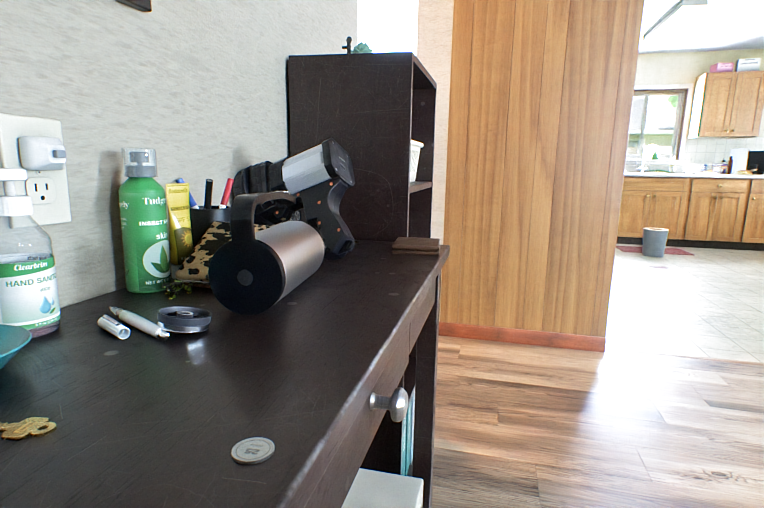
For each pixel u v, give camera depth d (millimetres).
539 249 2576
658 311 3353
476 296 2700
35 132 513
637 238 6271
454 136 2576
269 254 515
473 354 2516
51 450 281
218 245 669
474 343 2673
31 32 508
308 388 361
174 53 723
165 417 318
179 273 627
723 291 3946
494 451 1667
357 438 453
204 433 300
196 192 794
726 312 3366
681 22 4766
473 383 2181
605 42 2337
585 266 2536
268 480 257
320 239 682
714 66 6050
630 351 2603
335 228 805
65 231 560
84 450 281
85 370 387
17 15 494
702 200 5947
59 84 542
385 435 1183
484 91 2502
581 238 2517
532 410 1952
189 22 752
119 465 268
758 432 1837
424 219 1464
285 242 565
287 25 1083
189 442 290
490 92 2496
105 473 261
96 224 601
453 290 2725
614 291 3872
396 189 1069
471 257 2668
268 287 522
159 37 690
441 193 2650
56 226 548
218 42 830
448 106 2561
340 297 608
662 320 3155
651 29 5178
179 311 493
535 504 1413
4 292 434
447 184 2629
